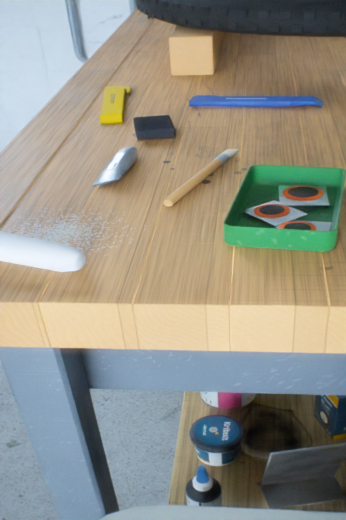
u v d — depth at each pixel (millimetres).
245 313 338
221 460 975
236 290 347
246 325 344
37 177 497
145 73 748
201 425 986
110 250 391
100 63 799
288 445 1016
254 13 660
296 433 1037
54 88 2114
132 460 1257
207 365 484
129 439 1304
